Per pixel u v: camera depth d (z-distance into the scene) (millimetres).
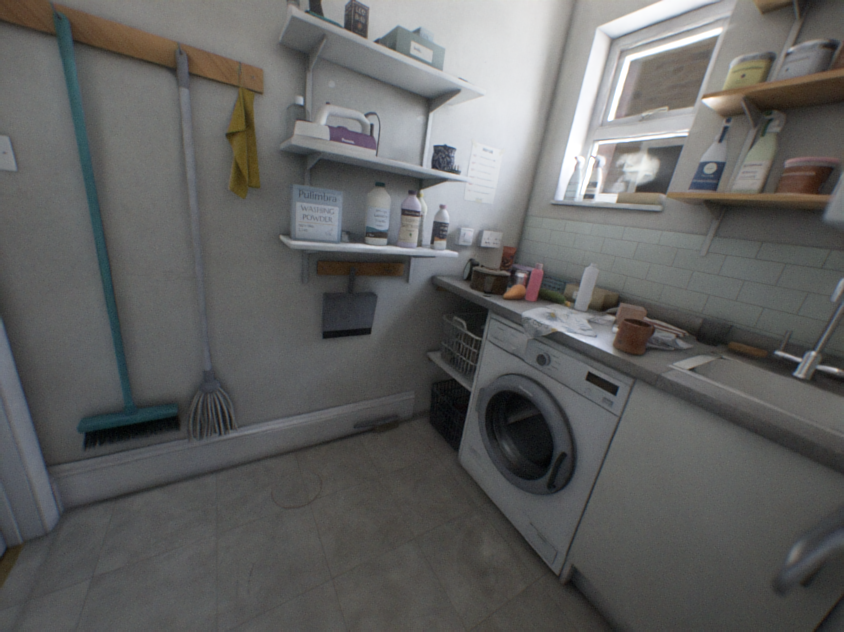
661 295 1340
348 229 1393
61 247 965
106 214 991
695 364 933
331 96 1193
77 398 1107
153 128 980
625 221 1449
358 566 1128
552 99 1724
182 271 1138
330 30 930
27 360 1010
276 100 1112
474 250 1799
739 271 1135
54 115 874
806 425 674
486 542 1274
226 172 1108
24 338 990
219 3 963
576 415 1071
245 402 1416
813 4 971
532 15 1500
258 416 1470
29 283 956
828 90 878
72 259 986
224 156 1091
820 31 963
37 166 889
